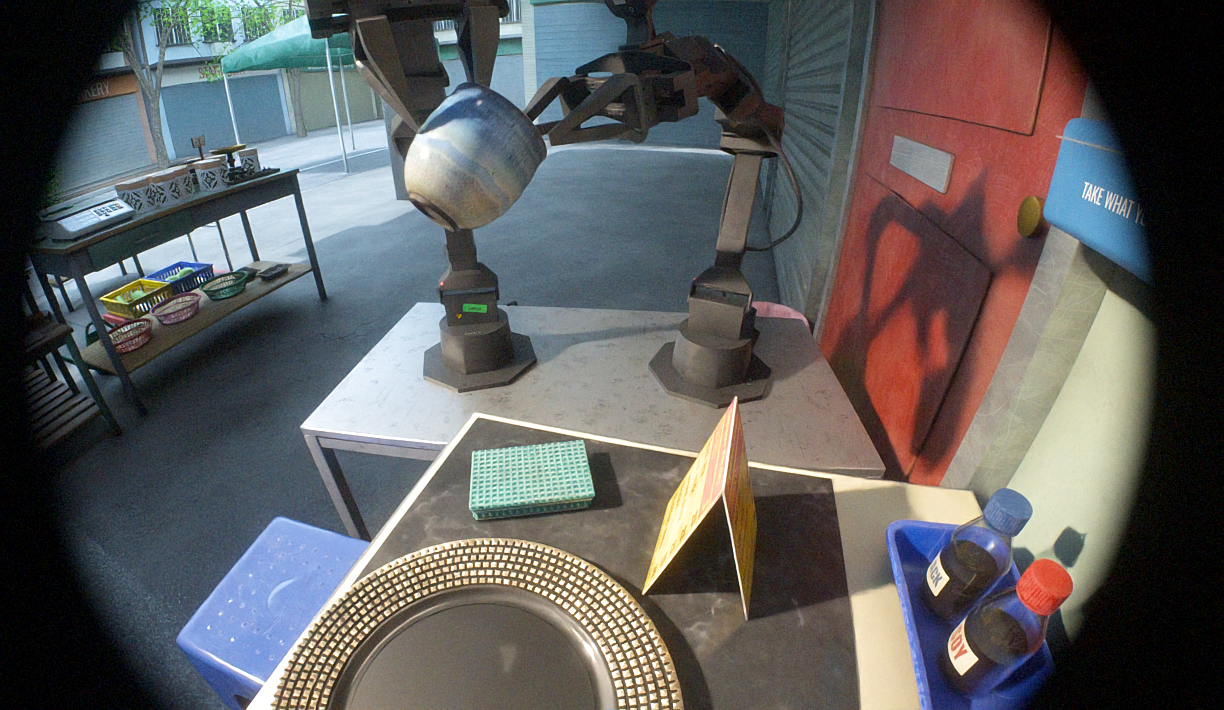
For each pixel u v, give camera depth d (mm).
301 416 1703
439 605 354
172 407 1727
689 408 737
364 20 255
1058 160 266
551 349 899
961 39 538
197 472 1412
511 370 821
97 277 3312
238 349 2158
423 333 961
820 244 1515
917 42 708
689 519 334
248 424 1651
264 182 2102
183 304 2082
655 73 388
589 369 838
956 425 525
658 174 5985
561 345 912
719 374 753
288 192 2278
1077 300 332
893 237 825
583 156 7473
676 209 4350
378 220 4232
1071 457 342
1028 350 377
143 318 1839
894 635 321
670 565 394
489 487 447
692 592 370
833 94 1538
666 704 278
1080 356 349
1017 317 420
